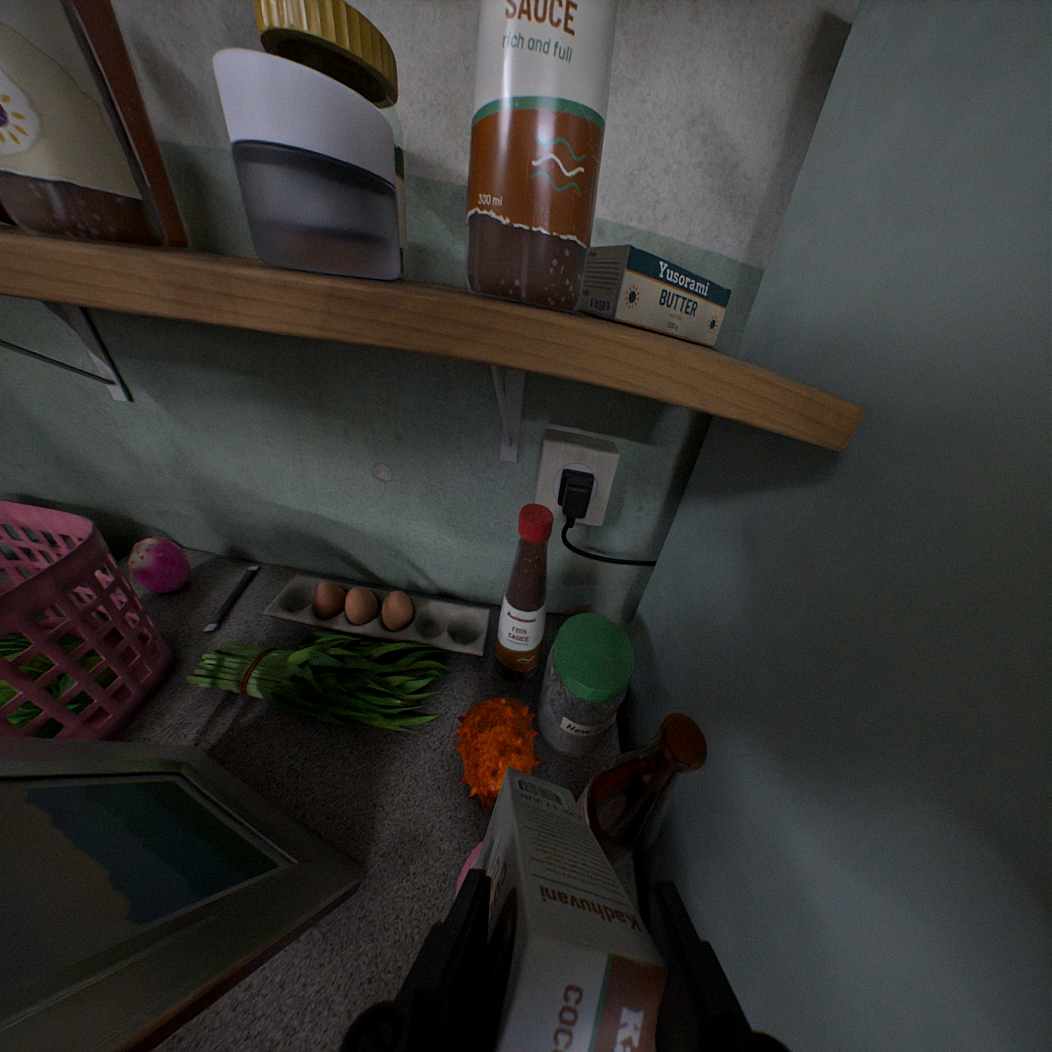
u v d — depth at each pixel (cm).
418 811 26.3
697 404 10.9
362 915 20.5
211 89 18.8
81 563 21.0
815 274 16.8
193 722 26.9
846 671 12.9
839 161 15.3
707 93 19.4
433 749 30.6
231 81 7.9
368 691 29.2
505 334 9.8
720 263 25.1
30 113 8.8
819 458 15.8
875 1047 9.0
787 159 21.1
